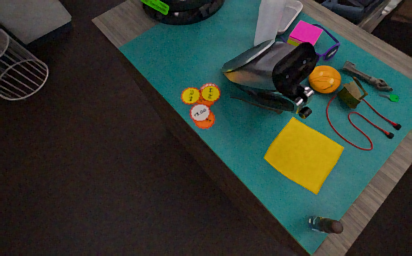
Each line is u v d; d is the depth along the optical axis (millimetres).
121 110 1785
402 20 2145
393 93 562
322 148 502
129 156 1615
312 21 680
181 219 1422
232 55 629
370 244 1336
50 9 1947
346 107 548
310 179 473
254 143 513
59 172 1576
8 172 1585
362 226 440
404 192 1460
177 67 615
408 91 563
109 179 1545
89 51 2070
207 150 593
